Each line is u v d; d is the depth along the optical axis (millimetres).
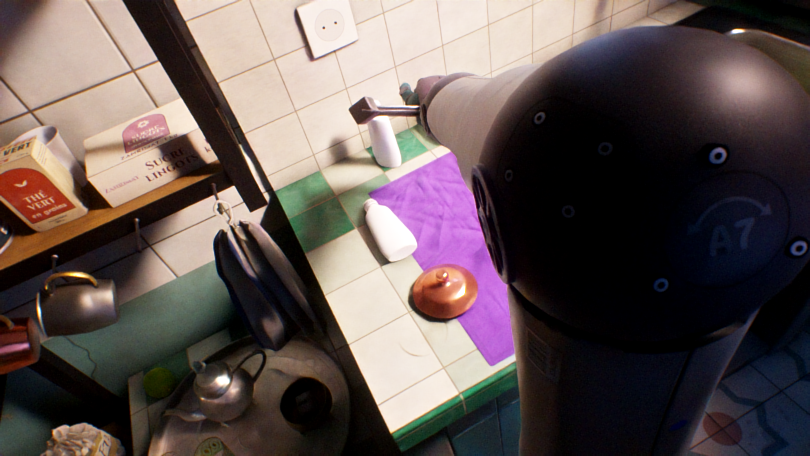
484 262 733
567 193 127
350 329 704
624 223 121
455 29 905
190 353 1107
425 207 836
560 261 134
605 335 151
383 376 644
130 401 1056
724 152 112
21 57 662
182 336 1097
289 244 1067
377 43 855
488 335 652
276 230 1027
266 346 890
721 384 1361
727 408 1318
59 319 624
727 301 126
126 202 681
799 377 1334
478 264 733
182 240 944
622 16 1063
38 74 682
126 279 943
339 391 967
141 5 517
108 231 660
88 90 719
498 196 147
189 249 963
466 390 611
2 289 646
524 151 137
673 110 118
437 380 625
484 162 158
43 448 1124
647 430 194
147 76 741
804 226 121
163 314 1035
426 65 925
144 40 711
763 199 115
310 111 879
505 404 773
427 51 908
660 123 117
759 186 114
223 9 719
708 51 125
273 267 739
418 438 619
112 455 997
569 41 1042
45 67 680
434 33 891
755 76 121
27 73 676
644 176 117
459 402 606
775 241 118
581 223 126
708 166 114
